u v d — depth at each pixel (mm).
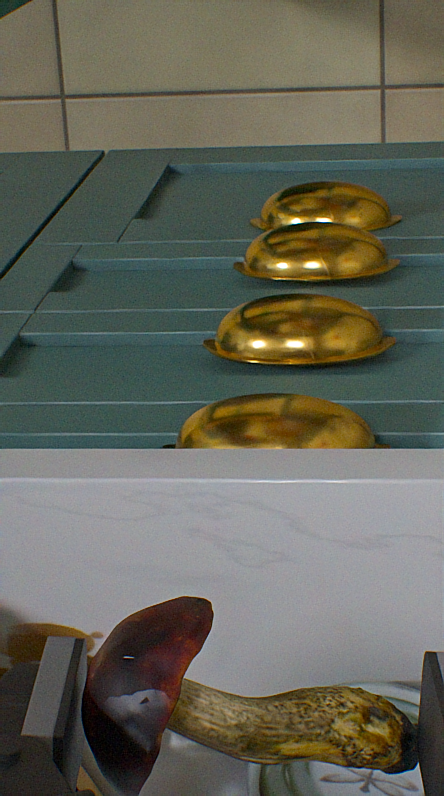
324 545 584
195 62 1432
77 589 604
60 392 785
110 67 1443
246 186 1203
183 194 1189
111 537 594
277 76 1428
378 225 1040
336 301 819
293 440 671
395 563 584
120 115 1459
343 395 761
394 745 278
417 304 887
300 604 595
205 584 597
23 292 947
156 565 596
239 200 1163
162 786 634
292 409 680
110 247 1032
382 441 716
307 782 614
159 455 603
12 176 1241
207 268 1001
